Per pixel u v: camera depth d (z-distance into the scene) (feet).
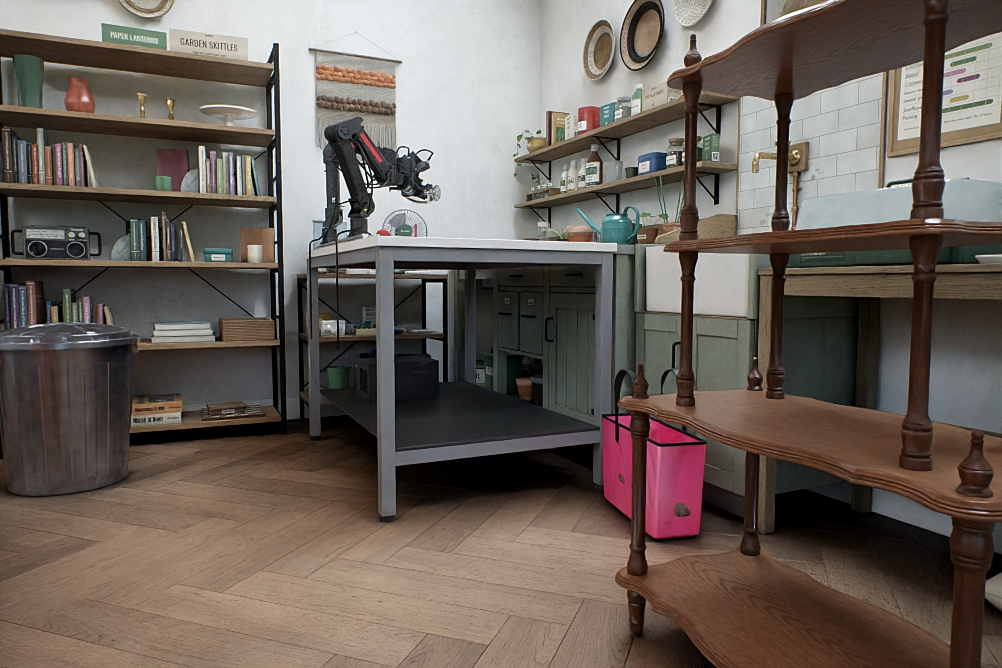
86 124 10.159
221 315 11.832
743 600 4.379
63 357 7.812
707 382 7.433
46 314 10.757
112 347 8.226
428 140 13.182
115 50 9.923
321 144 12.265
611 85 11.789
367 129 12.600
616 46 11.623
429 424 8.276
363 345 12.913
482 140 13.651
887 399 7.317
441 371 13.609
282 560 6.123
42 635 4.816
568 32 13.026
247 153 11.836
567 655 4.573
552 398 10.010
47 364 7.754
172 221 11.417
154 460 9.539
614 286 8.494
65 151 9.833
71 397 7.908
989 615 5.138
